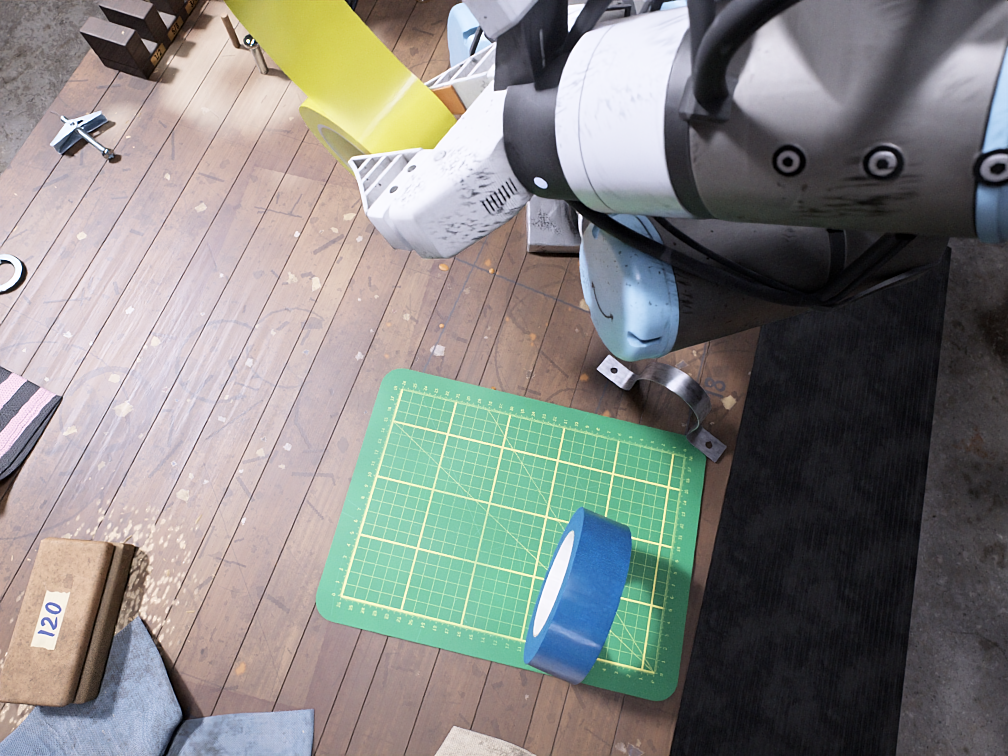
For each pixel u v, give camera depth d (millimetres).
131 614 476
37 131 601
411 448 524
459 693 472
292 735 456
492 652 479
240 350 545
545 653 391
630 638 488
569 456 529
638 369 560
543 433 534
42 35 1702
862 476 1448
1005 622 1367
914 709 1302
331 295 566
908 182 135
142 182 590
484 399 541
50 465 506
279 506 506
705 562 512
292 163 606
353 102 288
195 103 621
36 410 517
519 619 487
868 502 1430
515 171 226
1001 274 1640
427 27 667
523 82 208
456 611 487
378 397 536
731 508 1407
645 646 487
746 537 1389
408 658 477
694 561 511
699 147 164
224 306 557
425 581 492
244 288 563
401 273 577
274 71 638
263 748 452
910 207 140
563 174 210
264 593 486
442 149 234
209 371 538
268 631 477
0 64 1665
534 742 464
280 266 572
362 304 565
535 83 205
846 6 127
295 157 608
